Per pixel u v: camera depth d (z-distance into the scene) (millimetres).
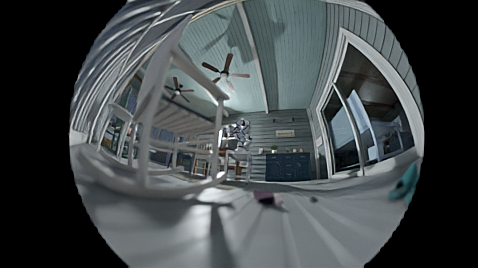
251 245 122
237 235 157
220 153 2923
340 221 135
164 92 2993
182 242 91
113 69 255
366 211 105
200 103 3894
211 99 3666
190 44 1685
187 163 4141
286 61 2089
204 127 693
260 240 139
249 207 383
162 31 680
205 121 606
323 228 137
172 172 739
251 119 4159
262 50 1909
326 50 1420
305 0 585
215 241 123
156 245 53
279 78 2622
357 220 96
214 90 647
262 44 1766
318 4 553
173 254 53
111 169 221
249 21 1279
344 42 791
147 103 320
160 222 122
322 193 548
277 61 2134
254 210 345
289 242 121
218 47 1859
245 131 2002
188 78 2695
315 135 3104
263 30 1448
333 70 1444
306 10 799
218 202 413
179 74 2505
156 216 137
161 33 739
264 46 1807
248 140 2850
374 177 460
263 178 3132
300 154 2681
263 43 1740
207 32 1472
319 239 101
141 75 2155
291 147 3287
